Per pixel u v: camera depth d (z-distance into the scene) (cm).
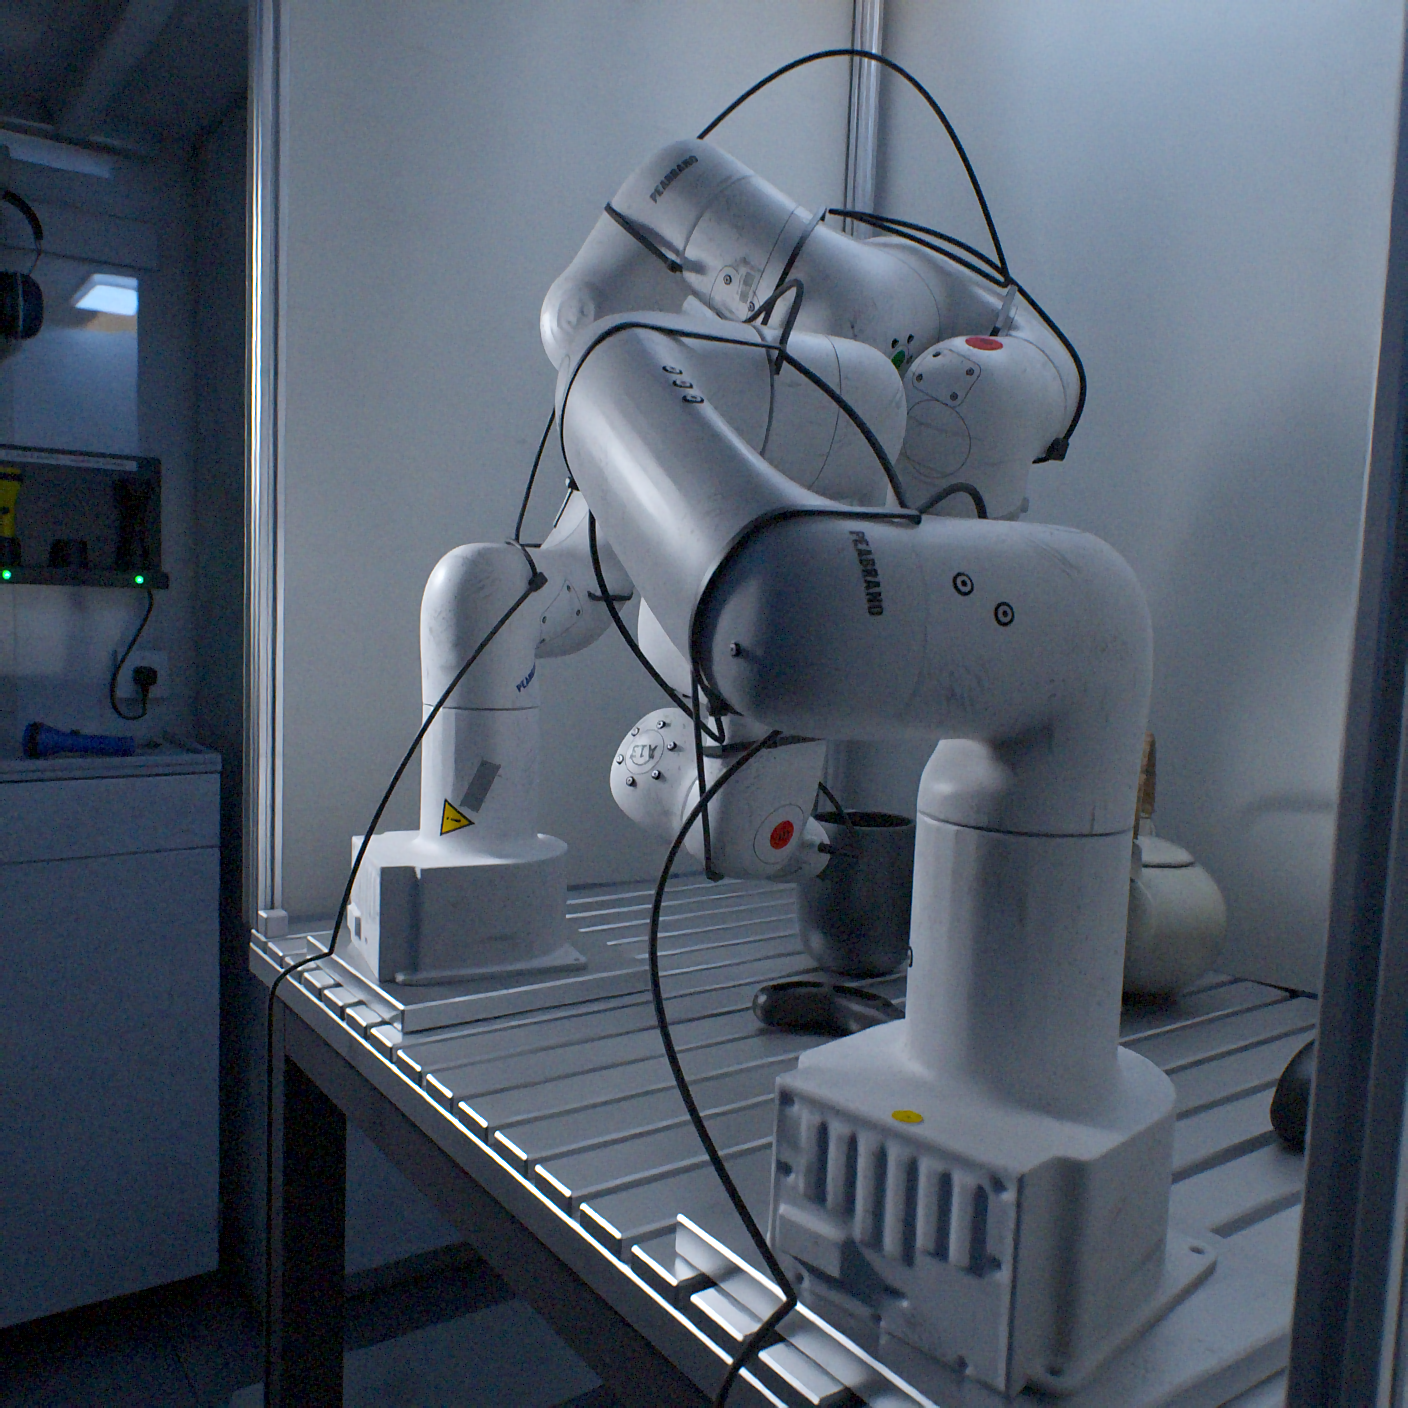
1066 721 43.3
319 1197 96.3
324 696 100.5
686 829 51.6
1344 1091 27.2
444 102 100.7
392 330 100.2
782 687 39.7
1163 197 98.7
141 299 216.2
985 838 44.0
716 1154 45.6
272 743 95.2
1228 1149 63.5
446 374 102.9
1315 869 90.3
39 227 195.7
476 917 80.6
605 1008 81.6
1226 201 93.7
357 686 101.8
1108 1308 42.1
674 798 70.7
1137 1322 43.5
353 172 97.6
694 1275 49.5
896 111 122.5
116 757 188.2
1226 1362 42.3
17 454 206.4
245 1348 193.6
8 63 186.9
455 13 100.5
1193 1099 69.6
